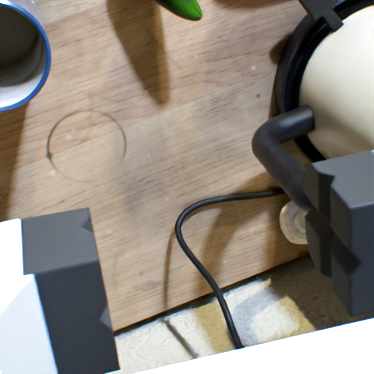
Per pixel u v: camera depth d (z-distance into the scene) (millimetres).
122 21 623
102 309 95
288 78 655
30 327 90
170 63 648
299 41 641
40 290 91
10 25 598
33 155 657
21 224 101
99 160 673
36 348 91
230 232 737
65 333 95
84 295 93
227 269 756
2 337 84
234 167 706
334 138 602
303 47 649
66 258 92
